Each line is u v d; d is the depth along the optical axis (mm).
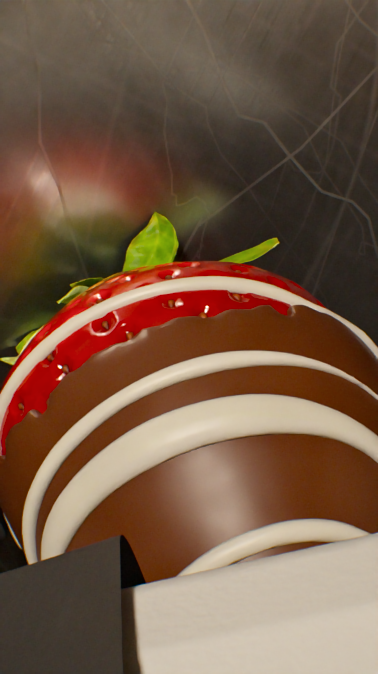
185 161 114
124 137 111
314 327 88
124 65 108
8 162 109
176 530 78
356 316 129
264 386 81
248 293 90
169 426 79
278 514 77
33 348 92
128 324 87
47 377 88
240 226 120
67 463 83
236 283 89
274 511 77
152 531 78
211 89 112
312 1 111
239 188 118
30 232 113
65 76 107
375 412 85
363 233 124
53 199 112
